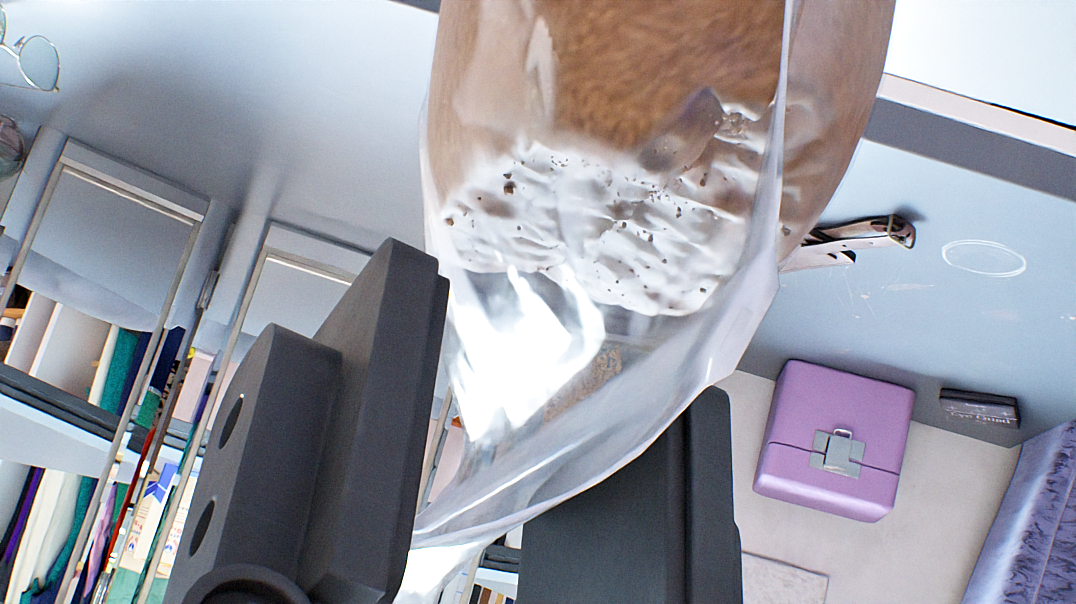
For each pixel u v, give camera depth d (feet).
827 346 4.340
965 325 3.867
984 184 3.066
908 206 3.274
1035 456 4.558
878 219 3.359
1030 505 4.321
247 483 0.391
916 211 3.286
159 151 4.331
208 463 0.439
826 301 3.986
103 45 3.671
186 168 4.411
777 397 4.552
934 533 4.783
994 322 3.789
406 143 3.743
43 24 3.646
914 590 4.717
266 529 0.385
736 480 4.780
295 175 4.203
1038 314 3.655
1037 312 3.645
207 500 0.415
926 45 1.686
